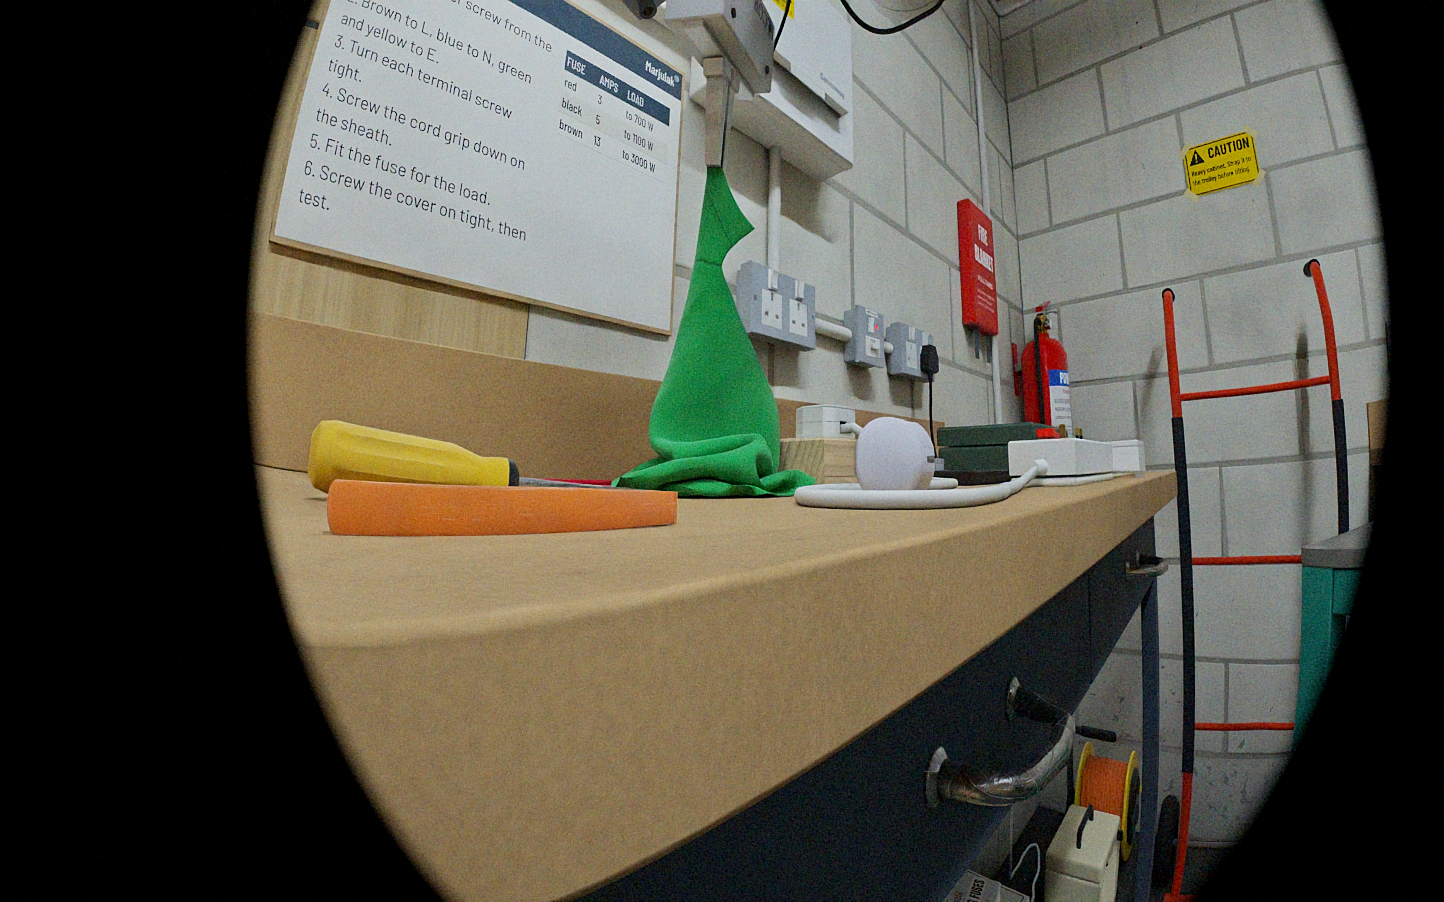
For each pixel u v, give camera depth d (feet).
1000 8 6.521
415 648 0.173
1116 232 5.301
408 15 1.451
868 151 3.593
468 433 1.488
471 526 0.397
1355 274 3.740
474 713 0.186
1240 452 4.311
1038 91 6.057
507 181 1.686
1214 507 4.405
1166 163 5.008
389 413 1.323
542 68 1.812
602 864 0.216
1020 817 4.657
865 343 3.083
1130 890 3.642
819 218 3.072
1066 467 1.439
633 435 1.930
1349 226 3.798
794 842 0.477
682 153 2.319
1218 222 4.629
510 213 1.687
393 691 0.165
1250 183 4.453
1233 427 4.376
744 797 0.285
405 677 0.169
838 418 1.489
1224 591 4.254
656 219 2.153
